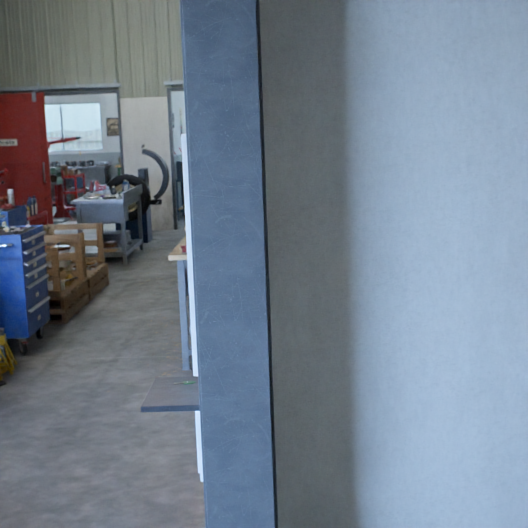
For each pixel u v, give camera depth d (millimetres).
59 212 18334
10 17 15313
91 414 5771
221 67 1872
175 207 15706
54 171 17553
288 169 2160
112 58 15373
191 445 5147
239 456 2004
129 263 12066
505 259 2179
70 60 15396
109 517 4238
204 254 1935
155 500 4411
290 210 2175
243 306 1950
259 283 1941
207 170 1907
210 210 1920
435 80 2117
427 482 2273
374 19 2100
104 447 5167
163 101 15432
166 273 11141
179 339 7696
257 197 1913
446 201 2161
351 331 2218
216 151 1900
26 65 15435
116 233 12763
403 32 2102
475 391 2232
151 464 4881
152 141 15545
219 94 1881
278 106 2138
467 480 2269
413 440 2257
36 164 15605
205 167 1906
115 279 10842
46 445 5235
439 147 2141
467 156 2143
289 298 2209
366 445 2262
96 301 9515
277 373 2240
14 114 15487
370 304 2206
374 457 2267
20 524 4199
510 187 2151
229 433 1996
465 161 2145
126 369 6808
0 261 7191
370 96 2128
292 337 2225
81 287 9140
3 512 4338
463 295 2195
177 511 4276
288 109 2138
